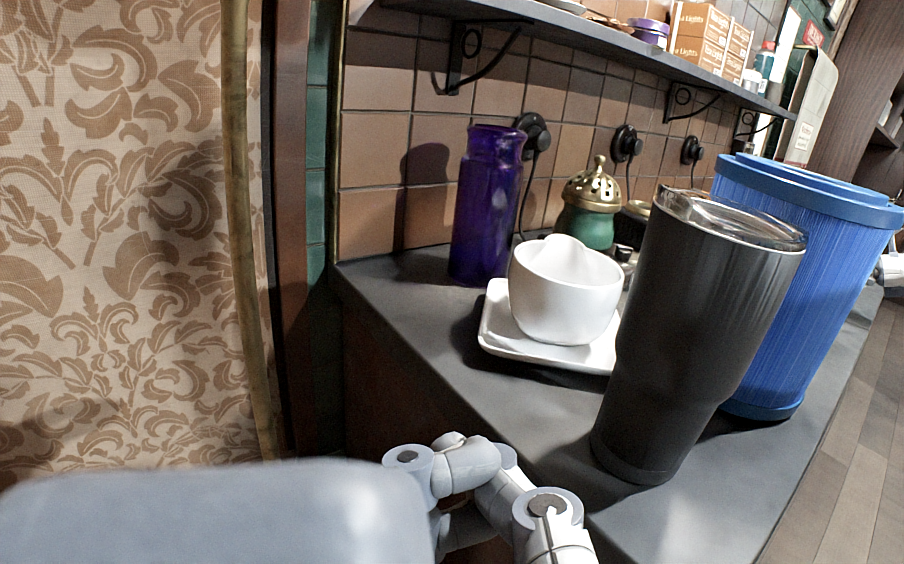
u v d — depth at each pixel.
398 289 0.545
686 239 0.226
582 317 0.403
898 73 1.439
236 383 0.603
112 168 0.397
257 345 0.416
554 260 0.507
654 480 0.298
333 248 0.579
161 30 0.367
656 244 0.249
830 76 1.379
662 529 0.268
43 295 0.397
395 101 0.536
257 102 0.461
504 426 0.353
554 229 0.677
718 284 0.219
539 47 0.625
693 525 0.271
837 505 1.291
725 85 0.735
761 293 0.213
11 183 0.341
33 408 0.432
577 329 0.412
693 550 0.252
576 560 0.091
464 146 0.629
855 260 0.290
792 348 0.332
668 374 0.254
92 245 0.414
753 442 0.350
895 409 1.840
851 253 0.287
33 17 0.304
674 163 1.014
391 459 0.128
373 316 0.502
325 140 0.524
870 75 1.509
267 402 0.453
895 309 3.168
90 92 0.354
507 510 0.118
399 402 0.536
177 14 0.369
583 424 0.362
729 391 0.252
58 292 0.407
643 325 0.263
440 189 0.639
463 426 0.385
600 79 0.733
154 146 0.414
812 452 0.339
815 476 1.413
